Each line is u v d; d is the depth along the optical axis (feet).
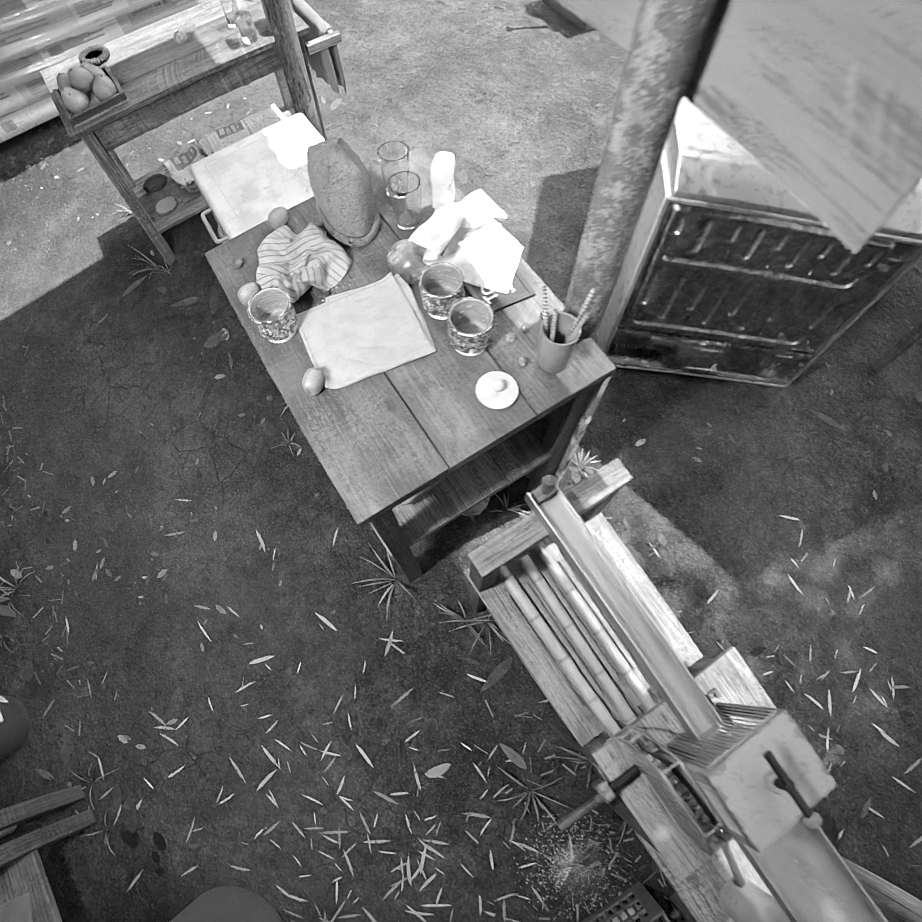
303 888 5.120
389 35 9.179
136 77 5.454
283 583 6.121
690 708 3.121
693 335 5.972
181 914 4.479
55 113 8.398
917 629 5.863
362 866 5.202
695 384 6.848
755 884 3.859
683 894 3.854
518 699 5.738
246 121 7.245
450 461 3.408
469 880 5.160
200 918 4.318
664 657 3.217
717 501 6.380
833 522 6.286
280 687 5.773
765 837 2.440
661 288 5.297
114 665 5.814
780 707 5.646
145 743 5.556
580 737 3.958
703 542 6.233
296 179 5.014
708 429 6.660
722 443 6.603
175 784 5.428
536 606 4.261
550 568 4.270
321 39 5.869
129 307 7.299
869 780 5.363
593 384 3.627
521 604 4.188
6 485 6.490
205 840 5.252
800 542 6.209
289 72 5.752
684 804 2.742
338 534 6.290
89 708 5.657
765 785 2.504
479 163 8.024
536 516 3.553
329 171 3.422
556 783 5.464
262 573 6.154
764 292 5.103
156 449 6.623
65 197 8.053
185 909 4.622
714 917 3.792
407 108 8.464
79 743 5.533
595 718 3.999
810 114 1.679
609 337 6.193
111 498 6.429
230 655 5.873
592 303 3.294
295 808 5.381
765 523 6.293
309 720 5.669
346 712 5.699
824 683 5.709
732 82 1.858
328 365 3.603
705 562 6.162
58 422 6.760
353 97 8.586
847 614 5.942
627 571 4.337
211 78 5.644
